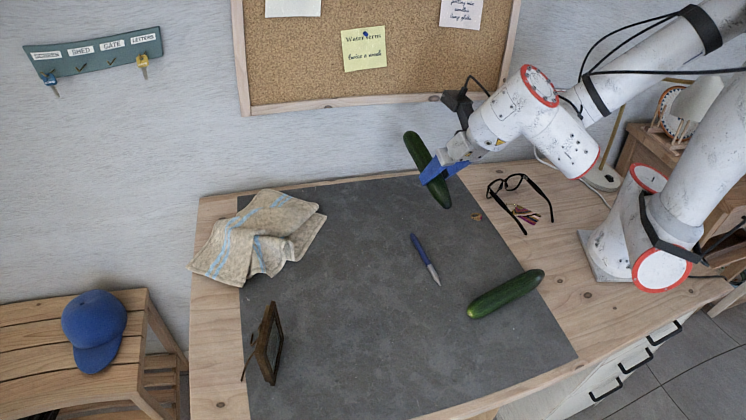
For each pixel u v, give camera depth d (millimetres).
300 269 715
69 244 835
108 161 743
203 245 745
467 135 644
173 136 764
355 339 607
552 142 545
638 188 625
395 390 540
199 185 860
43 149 666
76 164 716
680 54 463
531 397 968
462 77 859
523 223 853
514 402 1061
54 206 756
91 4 538
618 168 1202
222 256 704
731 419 1131
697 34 441
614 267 711
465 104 662
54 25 539
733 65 1094
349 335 613
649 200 556
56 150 678
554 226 851
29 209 737
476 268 740
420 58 803
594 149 543
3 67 555
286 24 681
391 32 748
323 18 693
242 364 555
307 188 906
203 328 597
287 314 636
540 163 1064
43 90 597
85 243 851
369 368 568
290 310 643
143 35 598
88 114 661
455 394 537
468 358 587
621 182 1026
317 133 866
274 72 737
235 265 681
